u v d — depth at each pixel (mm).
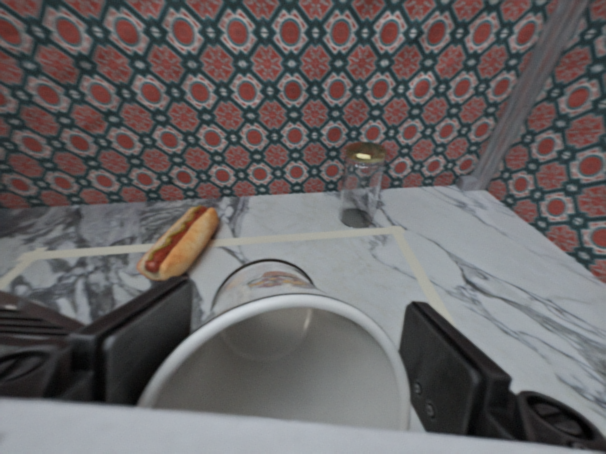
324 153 474
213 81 377
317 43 359
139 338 59
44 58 338
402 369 77
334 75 389
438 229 435
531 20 368
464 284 341
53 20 314
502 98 441
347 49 368
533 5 357
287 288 81
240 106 404
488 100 441
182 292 79
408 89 414
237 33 342
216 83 379
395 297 324
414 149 489
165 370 60
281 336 160
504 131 454
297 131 441
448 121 459
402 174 525
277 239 413
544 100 407
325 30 350
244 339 154
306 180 510
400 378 78
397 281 345
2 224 443
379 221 453
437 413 64
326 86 398
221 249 394
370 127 450
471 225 445
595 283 343
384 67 389
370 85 404
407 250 393
